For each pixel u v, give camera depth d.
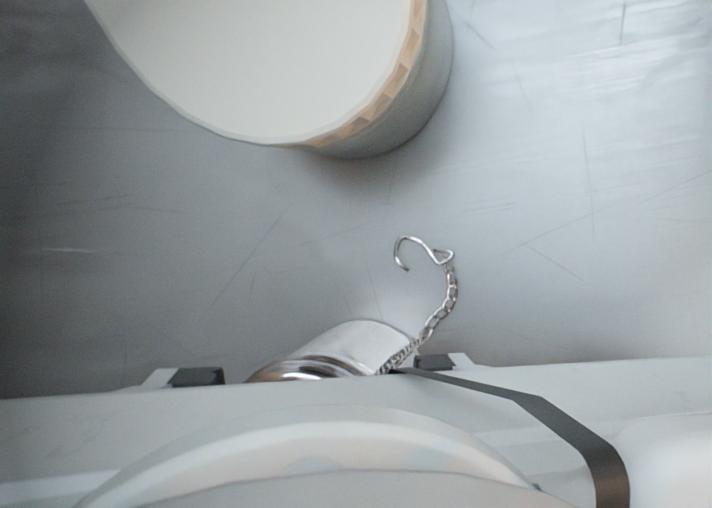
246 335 0.202
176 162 0.188
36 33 0.181
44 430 0.090
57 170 0.189
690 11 0.174
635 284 0.194
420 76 0.146
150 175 0.189
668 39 0.176
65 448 0.085
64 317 0.201
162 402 0.102
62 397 0.104
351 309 0.199
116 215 0.192
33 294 0.200
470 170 0.186
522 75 0.179
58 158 0.189
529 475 0.080
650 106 0.181
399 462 0.062
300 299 0.198
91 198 0.191
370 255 0.194
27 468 0.079
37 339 0.203
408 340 0.198
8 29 0.181
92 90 0.183
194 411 0.099
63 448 0.085
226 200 0.190
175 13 0.123
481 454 0.066
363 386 0.113
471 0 0.175
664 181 0.186
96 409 0.098
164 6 0.123
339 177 0.188
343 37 0.123
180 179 0.189
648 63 0.178
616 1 0.174
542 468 0.088
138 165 0.188
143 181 0.190
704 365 0.134
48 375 0.207
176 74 0.126
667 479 0.064
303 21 0.123
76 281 0.198
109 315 0.201
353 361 0.159
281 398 0.106
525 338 0.200
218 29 0.124
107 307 0.200
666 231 0.190
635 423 0.071
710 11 0.174
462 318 0.199
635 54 0.177
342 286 0.197
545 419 0.067
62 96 0.184
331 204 0.190
